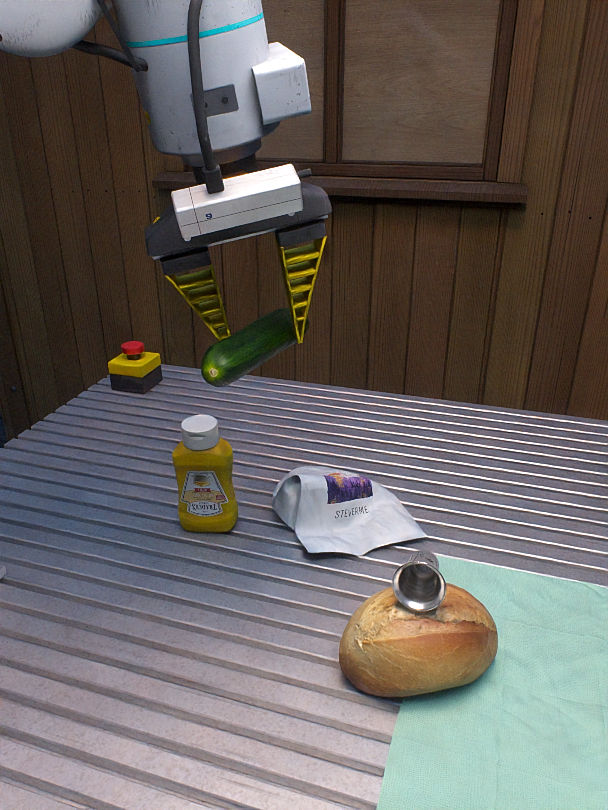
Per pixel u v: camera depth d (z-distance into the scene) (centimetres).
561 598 68.7
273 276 199.6
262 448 98.1
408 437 101.9
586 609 66.8
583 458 95.0
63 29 40.0
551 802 49.1
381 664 54.9
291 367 211.0
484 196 165.5
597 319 175.3
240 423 105.5
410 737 54.1
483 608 59.6
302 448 98.0
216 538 78.4
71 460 96.4
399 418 106.8
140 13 40.6
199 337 217.0
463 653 54.9
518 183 166.3
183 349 221.1
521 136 161.5
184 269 53.3
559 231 169.3
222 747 53.4
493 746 53.3
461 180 172.6
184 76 42.3
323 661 62.1
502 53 157.0
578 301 175.1
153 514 82.9
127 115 192.6
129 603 68.5
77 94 194.8
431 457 95.4
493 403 194.5
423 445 98.7
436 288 185.6
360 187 174.7
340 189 176.0
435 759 52.3
